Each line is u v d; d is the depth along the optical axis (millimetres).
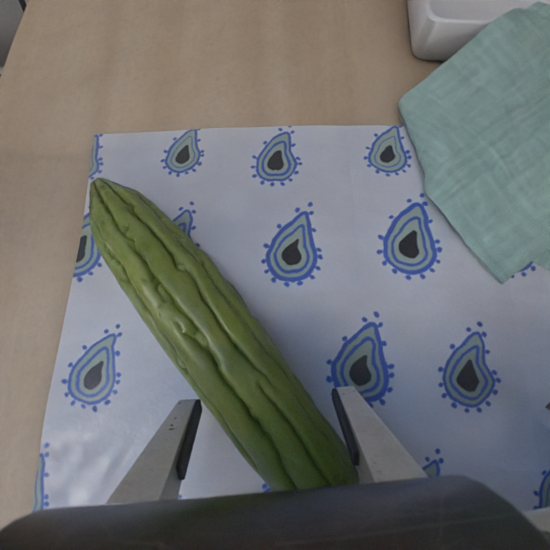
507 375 135
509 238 148
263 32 193
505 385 134
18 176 174
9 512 131
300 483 99
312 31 192
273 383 106
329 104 177
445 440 130
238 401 105
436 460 129
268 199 163
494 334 140
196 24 197
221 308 112
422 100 163
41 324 152
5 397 143
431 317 143
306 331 145
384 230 155
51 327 151
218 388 105
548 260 147
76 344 147
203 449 133
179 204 164
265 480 110
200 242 158
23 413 141
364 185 162
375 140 169
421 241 153
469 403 133
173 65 189
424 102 162
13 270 159
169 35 196
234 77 185
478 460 128
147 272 115
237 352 108
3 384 145
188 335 109
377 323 144
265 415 102
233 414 104
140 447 135
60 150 177
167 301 113
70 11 205
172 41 194
